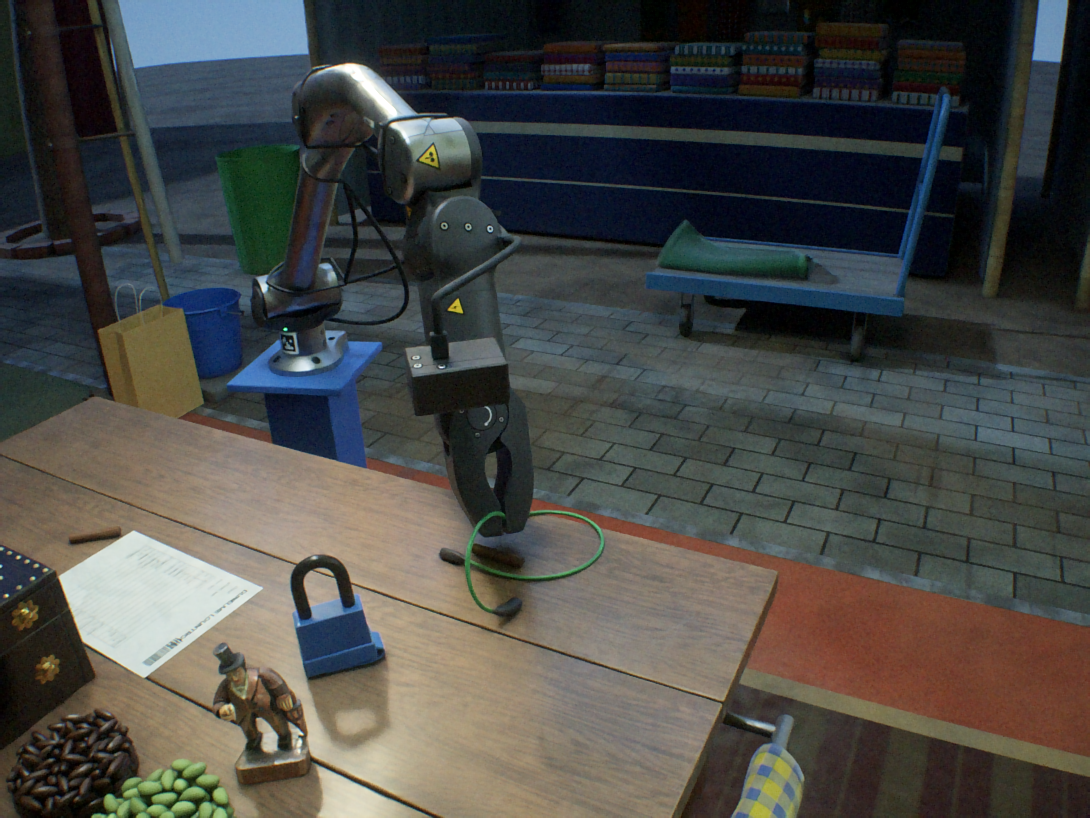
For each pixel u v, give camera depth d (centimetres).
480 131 458.4
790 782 59.0
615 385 284.9
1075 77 475.8
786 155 389.0
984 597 176.6
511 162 457.6
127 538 76.2
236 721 50.5
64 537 76.5
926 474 225.0
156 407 264.5
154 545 75.1
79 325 365.1
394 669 60.2
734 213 412.4
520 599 65.9
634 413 265.3
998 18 518.6
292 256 105.3
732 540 201.3
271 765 50.6
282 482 85.0
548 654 61.2
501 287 386.9
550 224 462.3
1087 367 286.4
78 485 85.8
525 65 443.4
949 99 253.9
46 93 243.3
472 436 67.1
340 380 113.5
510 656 61.2
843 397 270.6
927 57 353.7
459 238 67.3
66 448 93.2
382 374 300.3
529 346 319.5
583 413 266.5
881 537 199.5
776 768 59.3
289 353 116.2
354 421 126.0
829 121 373.5
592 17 648.3
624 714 55.6
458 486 67.2
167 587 69.4
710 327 331.8
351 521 78.1
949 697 151.3
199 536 76.4
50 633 55.5
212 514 79.8
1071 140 468.2
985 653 161.2
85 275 269.5
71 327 363.2
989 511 207.0
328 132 83.8
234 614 66.1
